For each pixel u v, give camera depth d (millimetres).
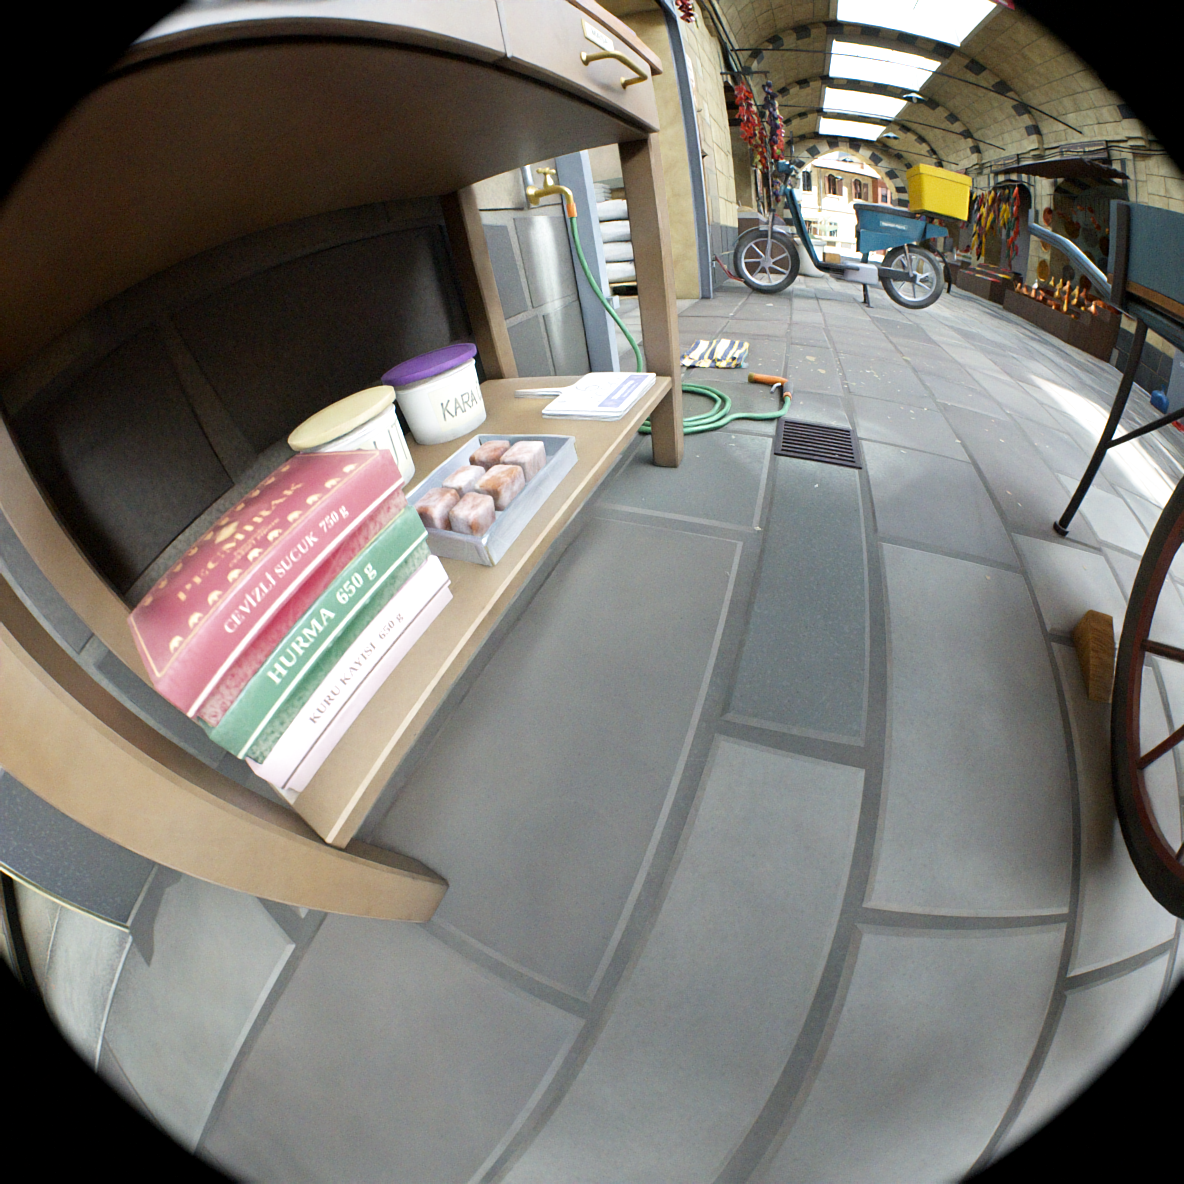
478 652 571
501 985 265
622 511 758
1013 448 770
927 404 976
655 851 356
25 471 123
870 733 397
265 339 418
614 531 713
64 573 189
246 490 464
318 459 288
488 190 682
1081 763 261
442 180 441
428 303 674
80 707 73
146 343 255
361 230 480
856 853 310
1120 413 306
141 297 221
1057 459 716
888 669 447
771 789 377
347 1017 219
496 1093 173
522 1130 140
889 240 1799
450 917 317
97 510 253
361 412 427
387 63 99
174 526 365
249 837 149
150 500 325
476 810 404
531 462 461
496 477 428
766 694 456
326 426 431
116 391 239
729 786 389
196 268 274
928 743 364
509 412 667
